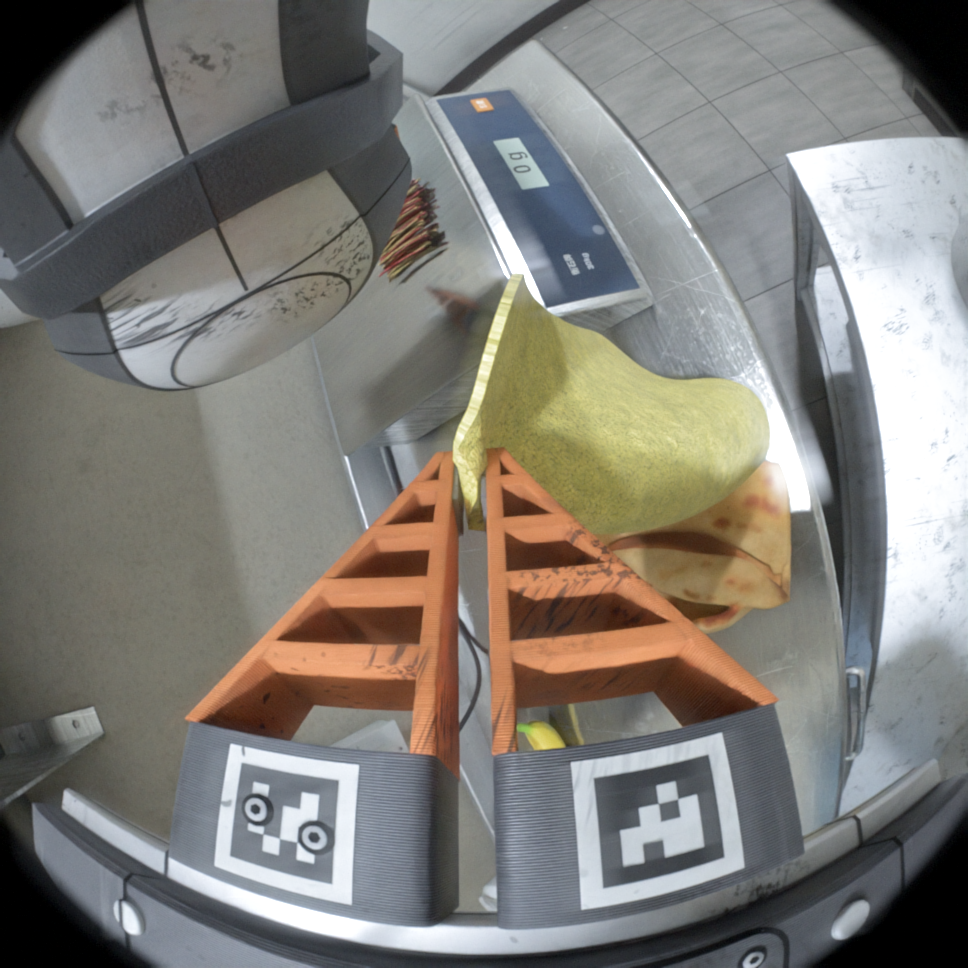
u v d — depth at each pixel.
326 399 0.570
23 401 0.266
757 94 0.687
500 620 0.057
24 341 0.268
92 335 0.055
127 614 0.316
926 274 0.238
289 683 0.060
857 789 0.313
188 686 0.338
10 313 0.081
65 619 0.260
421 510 0.087
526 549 0.076
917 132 0.377
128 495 0.353
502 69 0.378
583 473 0.118
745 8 0.536
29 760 0.141
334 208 0.067
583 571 0.063
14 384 0.257
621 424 0.145
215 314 0.068
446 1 0.819
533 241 0.319
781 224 0.791
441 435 0.524
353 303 0.428
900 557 0.309
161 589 0.354
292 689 0.061
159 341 0.065
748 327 0.295
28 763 0.135
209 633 0.378
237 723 0.050
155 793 0.256
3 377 0.244
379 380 0.414
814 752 0.272
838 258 0.312
